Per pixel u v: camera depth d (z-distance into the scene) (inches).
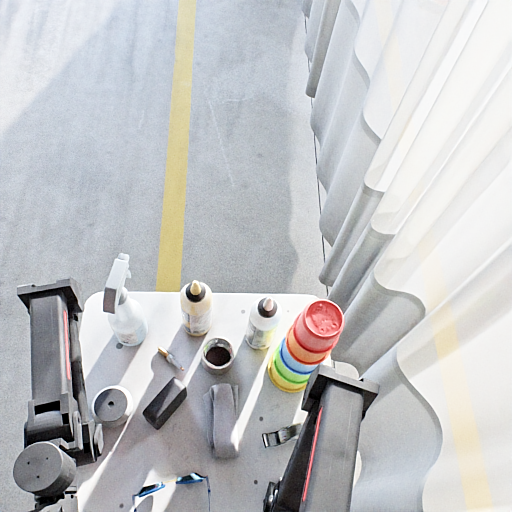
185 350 43.48
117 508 37.57
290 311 46.15
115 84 95.00
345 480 23.80
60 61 96.17
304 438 30.67
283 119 95.46
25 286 34.10
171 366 42.73
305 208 86.64
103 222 81.30
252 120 94.55
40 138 87.56
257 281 79.25
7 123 88.29
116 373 42.03
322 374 27.19
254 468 39.77
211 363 43.19
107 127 90.19
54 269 76.73
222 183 87.26
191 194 85.54
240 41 103.84
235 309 45.69
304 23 108.34
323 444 24.78
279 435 39.55
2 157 84.98
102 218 81.61
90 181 84.62
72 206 82.06
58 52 97.17
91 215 81.66
